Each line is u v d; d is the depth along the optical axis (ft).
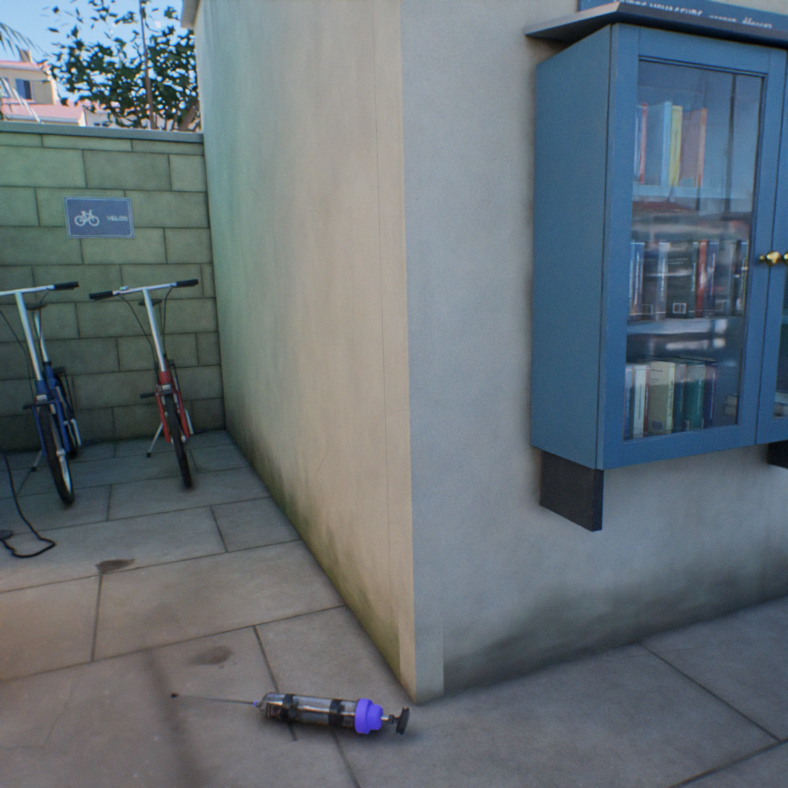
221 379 15.151
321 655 5.823
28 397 13.656
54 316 13.594
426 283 4.531
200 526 9.087
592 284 4.229
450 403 4.765
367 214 5.058
